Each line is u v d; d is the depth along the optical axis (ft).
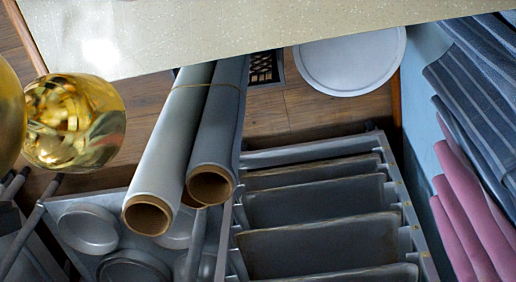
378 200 4.371
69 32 1.373
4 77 0.317
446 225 2.741
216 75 2.609
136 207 1.828
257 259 4.092
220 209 4.872
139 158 5.363
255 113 4.932
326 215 4.513
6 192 5.016
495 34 1.601
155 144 1.963
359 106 4.828
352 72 2.967
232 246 5.219
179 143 2.005
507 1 1.256
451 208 2.570
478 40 1.859
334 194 4.343
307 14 1.318
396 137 4.840
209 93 2.451
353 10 1.304
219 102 2.266
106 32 1.371
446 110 2.497
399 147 4.774
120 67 1.442
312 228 3.827
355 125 4.973
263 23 1.340
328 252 4.003
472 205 2.218
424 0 1.273
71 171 0.506
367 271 3.163
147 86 4.779
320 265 4.114
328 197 4.369
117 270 5.569
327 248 3.972
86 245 5.266
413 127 4.084
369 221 3.757
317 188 4.305
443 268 3.644
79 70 1.453
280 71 3.630
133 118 5.027
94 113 0.482
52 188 5.244
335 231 3.840
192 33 1.367
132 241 5.247
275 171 4.427
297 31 1.351
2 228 0.311
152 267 5.342
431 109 3.332
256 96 4.806
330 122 4.963
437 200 2.933
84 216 5.030
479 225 2.120
